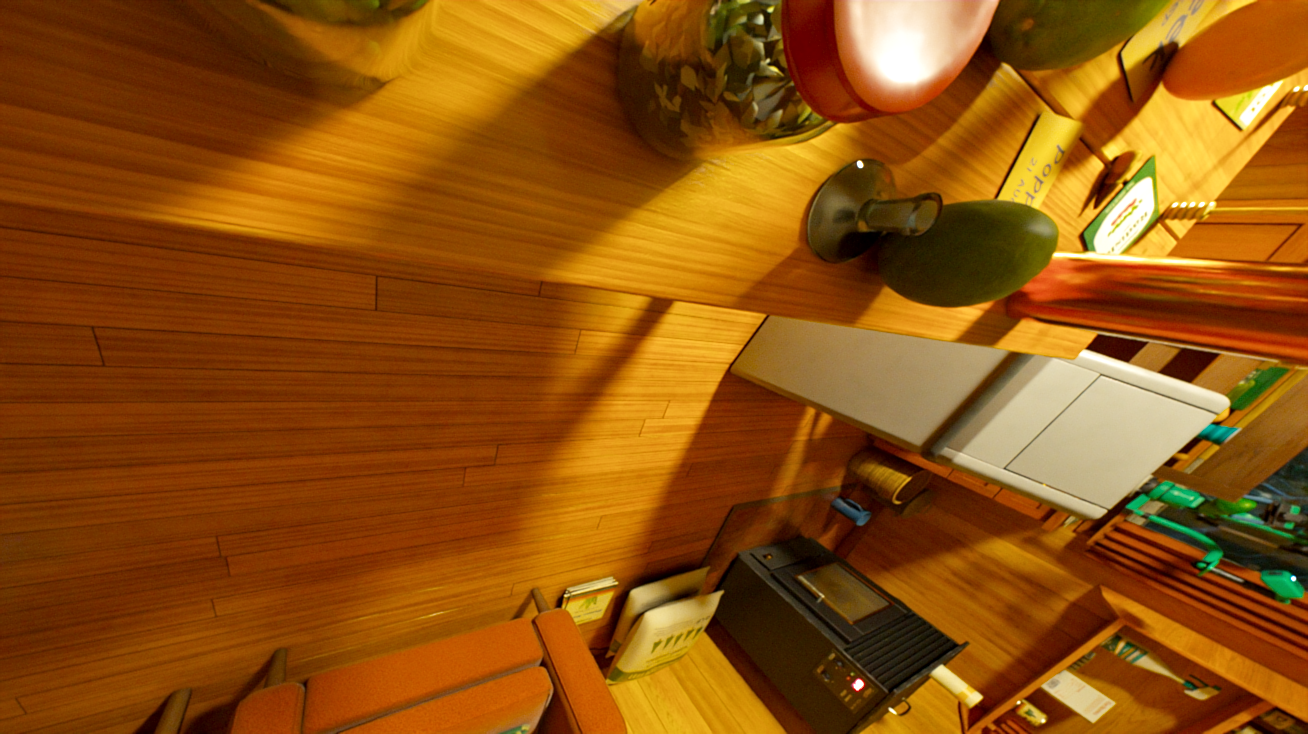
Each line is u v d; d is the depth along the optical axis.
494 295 0.872
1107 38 0.174
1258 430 0.813
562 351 1.019
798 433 1.732
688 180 0.174
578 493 1.328
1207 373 0.884
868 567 2.596
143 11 0.095
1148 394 0.718
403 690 1.055
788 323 1.192
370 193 0.130
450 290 0.829
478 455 1.077
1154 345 0.960
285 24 0.086
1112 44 0.179
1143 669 1.672
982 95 0.221
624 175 0.162
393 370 0.865
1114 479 0.746
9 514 0.712
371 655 1.314
